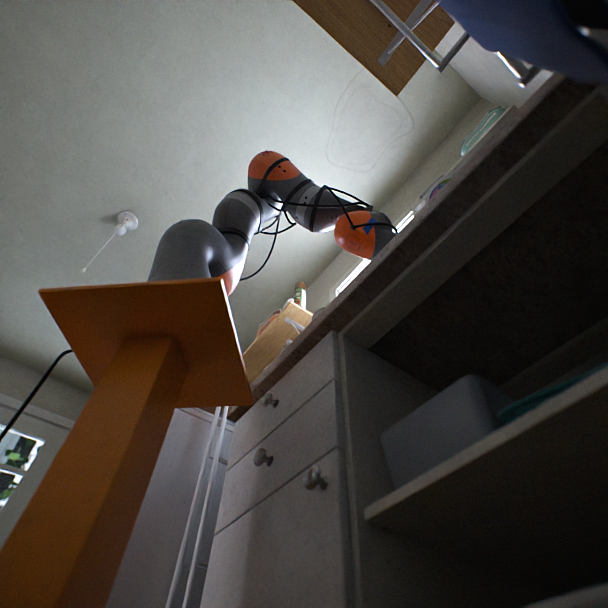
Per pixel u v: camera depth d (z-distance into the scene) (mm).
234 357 794
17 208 2366
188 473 972
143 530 831
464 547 589
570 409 399
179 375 773
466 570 601
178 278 857
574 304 802
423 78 1943
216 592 692
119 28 1836
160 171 2227
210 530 915
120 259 2568
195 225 1008
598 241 718
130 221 2380
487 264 748
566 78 566
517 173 630
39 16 1817
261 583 600
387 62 1155
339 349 812
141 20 1817
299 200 1227
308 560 540
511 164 637
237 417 1026
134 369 693
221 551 751
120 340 770
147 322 742
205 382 838
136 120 2069
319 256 2542
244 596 619
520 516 531
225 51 1884
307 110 2034
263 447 826
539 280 769
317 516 572
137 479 591
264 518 685
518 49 460
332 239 2470
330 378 741
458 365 907
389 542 543
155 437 657
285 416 814
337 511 542
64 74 1949
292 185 1239
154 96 2001
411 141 2119
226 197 1191
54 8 1798
